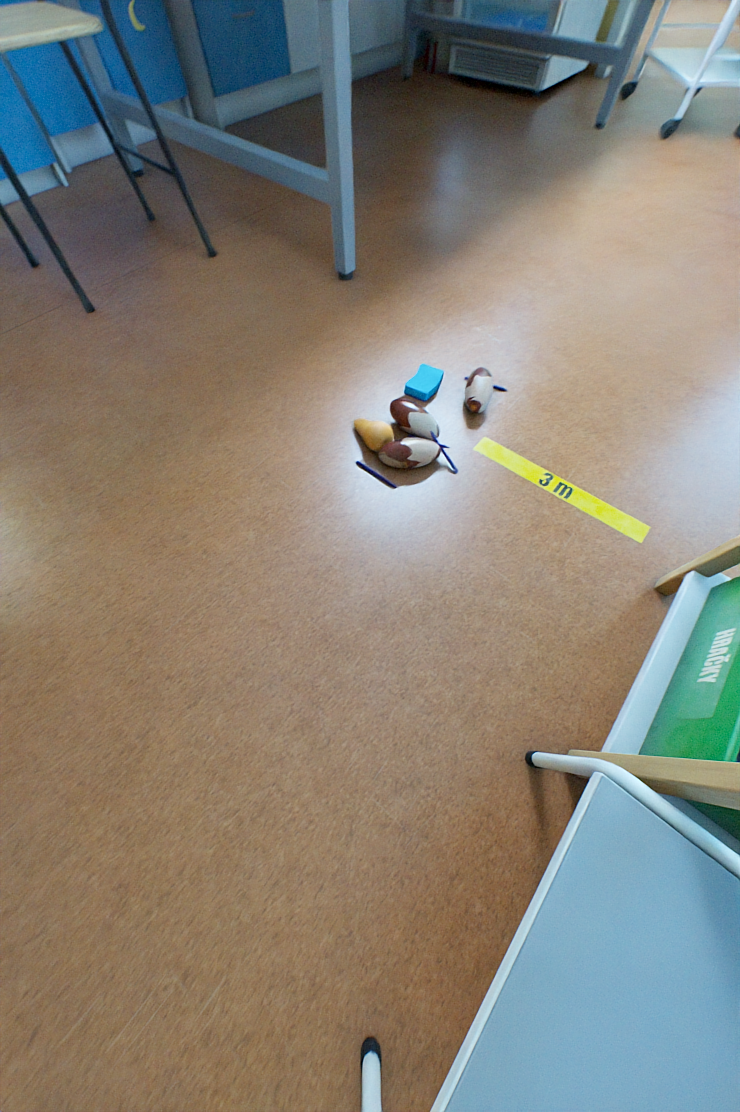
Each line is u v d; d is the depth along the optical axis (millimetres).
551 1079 273
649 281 1145
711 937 308
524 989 294
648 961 301
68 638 637
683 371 951
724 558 547
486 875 489
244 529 737
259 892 482
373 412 887
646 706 501
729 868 332
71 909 475
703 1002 290
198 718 578
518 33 1714
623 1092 270
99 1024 429
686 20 2788
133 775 543
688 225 1310
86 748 560
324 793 532
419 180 1492
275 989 441
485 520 745
